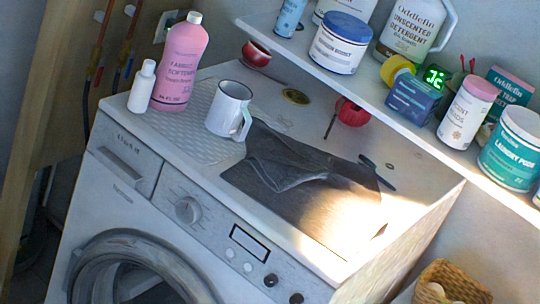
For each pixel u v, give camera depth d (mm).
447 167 2162
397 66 2040
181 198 1756
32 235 3276
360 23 2052
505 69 2158
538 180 1973
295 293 1646
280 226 1666
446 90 2000
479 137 2001
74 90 2428
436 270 2236
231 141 1865
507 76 2057
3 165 2749
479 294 2196
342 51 1995
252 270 1700
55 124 2448
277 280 1664
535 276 2264
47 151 2496
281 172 1789
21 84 2581
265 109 2055
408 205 1922
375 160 2045
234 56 2643
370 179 1948
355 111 2105
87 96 2409
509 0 2098
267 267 1675
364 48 2019
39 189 3035
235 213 1692
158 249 1807
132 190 1839
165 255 1796
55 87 2282
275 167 1793
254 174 1782
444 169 2146
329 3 2222
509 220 2267
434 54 2263
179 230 1790
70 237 2010
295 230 1673
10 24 2437
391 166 2050
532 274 2268
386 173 2011
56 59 2210
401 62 2045
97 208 1922
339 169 1927
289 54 2050
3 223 2552
